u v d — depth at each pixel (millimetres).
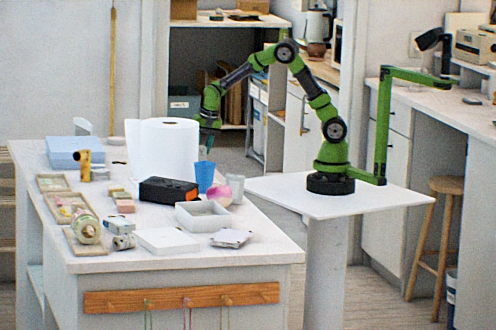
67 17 5672
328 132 4396
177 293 3635
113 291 3586
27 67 5676
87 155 4360
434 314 5583
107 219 3846
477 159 5066
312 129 6706
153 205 4134
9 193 5787
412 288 5811
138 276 3608
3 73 5654
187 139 4331
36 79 5699
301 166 6974
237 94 8642
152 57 5807
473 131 5023
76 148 4590
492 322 4980
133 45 5782
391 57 6135
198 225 3849
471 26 6138
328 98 4390
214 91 4482
